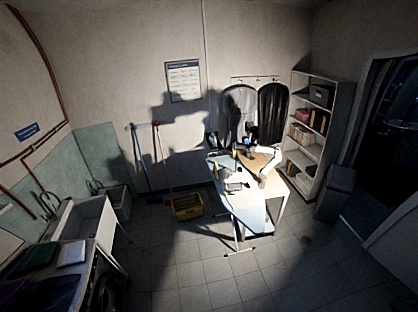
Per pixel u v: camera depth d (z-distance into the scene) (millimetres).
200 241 2126
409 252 1307
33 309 779
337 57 1706
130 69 1864
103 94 1934
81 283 875
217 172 1671
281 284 1544
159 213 2554
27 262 953
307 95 2322
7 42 1201
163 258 1934
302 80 2297
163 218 2471
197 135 2492
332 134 1836
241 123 2427
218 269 1790
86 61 1677
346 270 1517
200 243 2101
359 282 1406
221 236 2170
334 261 1631
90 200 1681
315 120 2057
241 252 1938
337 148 1980
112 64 1781
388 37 1211
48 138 1506
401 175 2672
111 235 1576
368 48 1344
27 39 1355
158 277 1722
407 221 1276
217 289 1588
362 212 2129
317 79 2145
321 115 1916
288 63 2173
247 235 2000
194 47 1884
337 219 2127
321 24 1766
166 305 1446
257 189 1616
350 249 1707
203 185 2979
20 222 1063
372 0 1279
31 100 1319
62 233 1347
